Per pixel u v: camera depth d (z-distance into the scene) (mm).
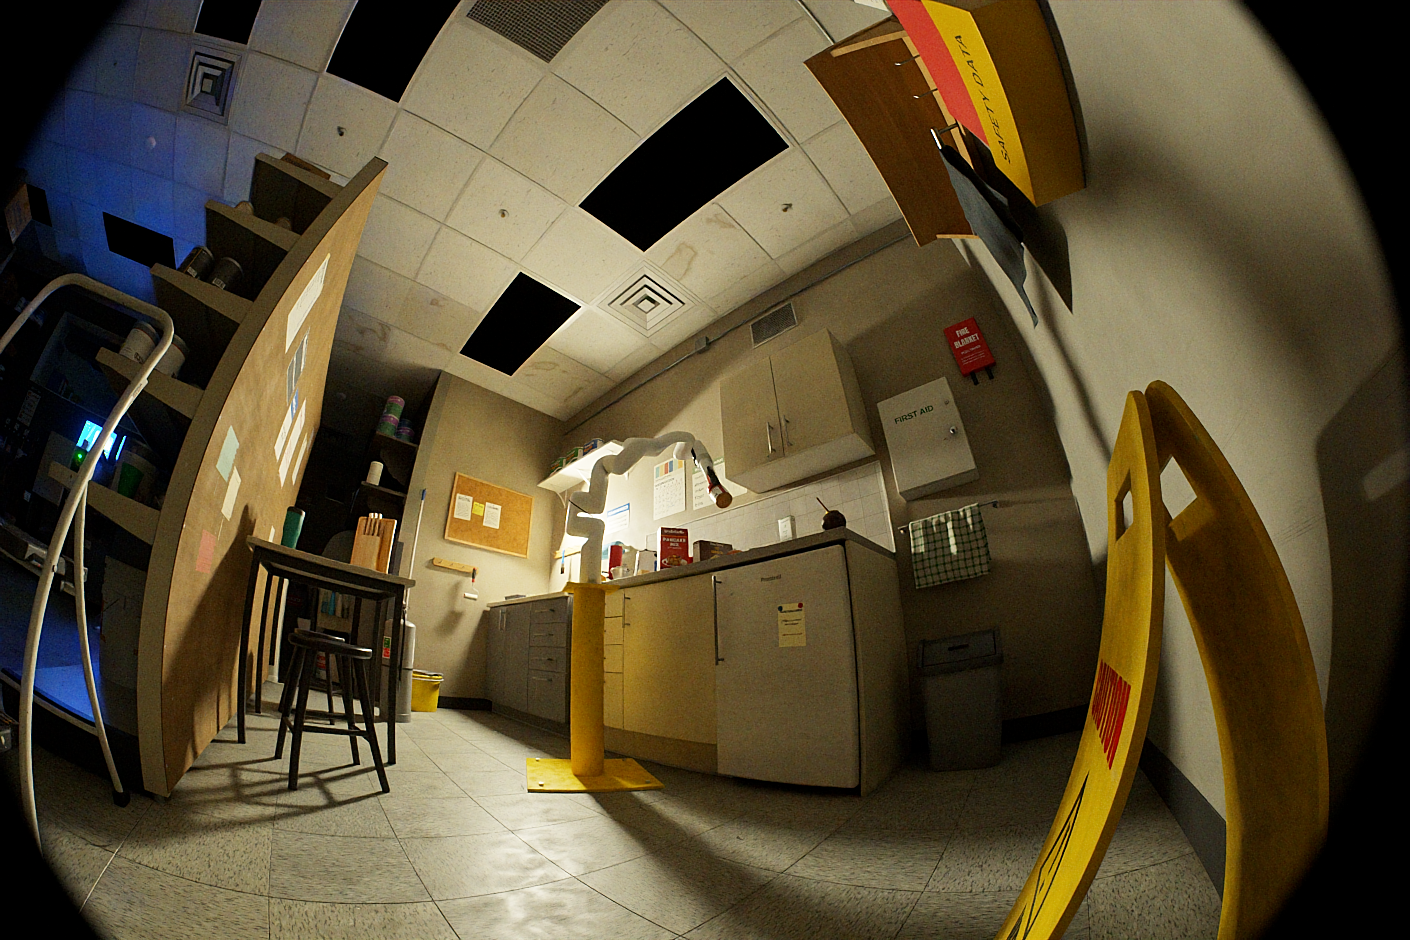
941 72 390
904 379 1943
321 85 1007
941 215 989
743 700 1397
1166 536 199
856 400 1976
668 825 942
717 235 2412
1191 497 324
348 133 1357
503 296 2790
